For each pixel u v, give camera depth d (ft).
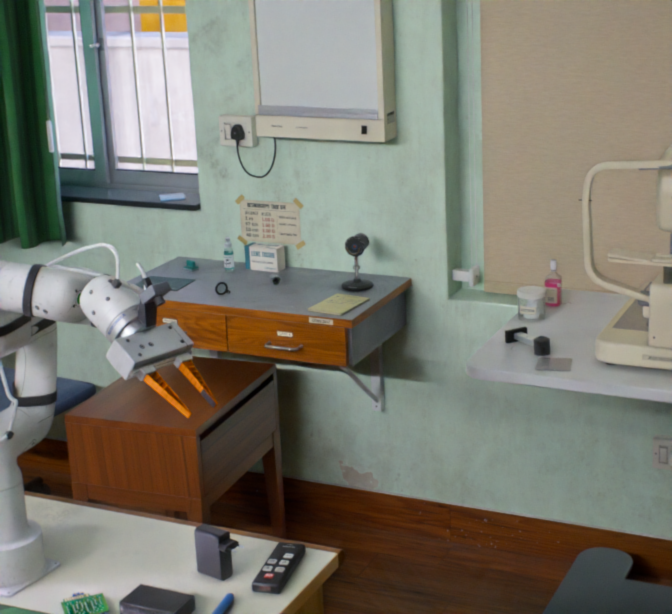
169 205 13.353
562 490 12.468
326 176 12.612
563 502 12.498
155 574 7.622
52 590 7.492
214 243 13.339
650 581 12.208
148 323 6.723
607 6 11.317
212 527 7.539
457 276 12.446
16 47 13.193
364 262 12.691
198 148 13.118
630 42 11.318
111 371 14.327
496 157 12.095
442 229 12.261
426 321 12.585
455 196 12.384
